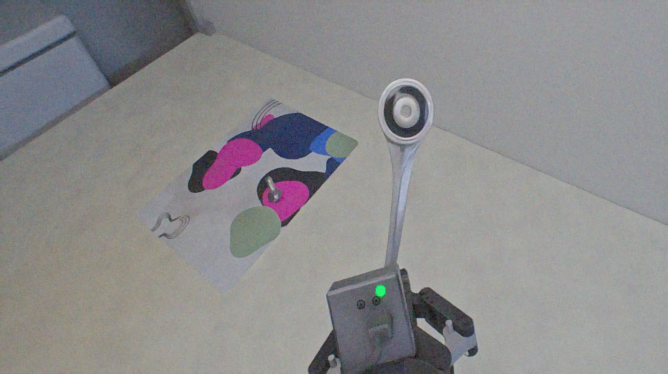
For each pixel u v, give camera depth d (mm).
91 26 1878
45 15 1295
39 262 777
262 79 1097
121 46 2010
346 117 970
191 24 2203
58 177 922
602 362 584
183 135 978
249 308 682
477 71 766
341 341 220
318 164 876
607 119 666
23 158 974
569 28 617
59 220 840
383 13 822
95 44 1914
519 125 781
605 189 748
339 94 1028
